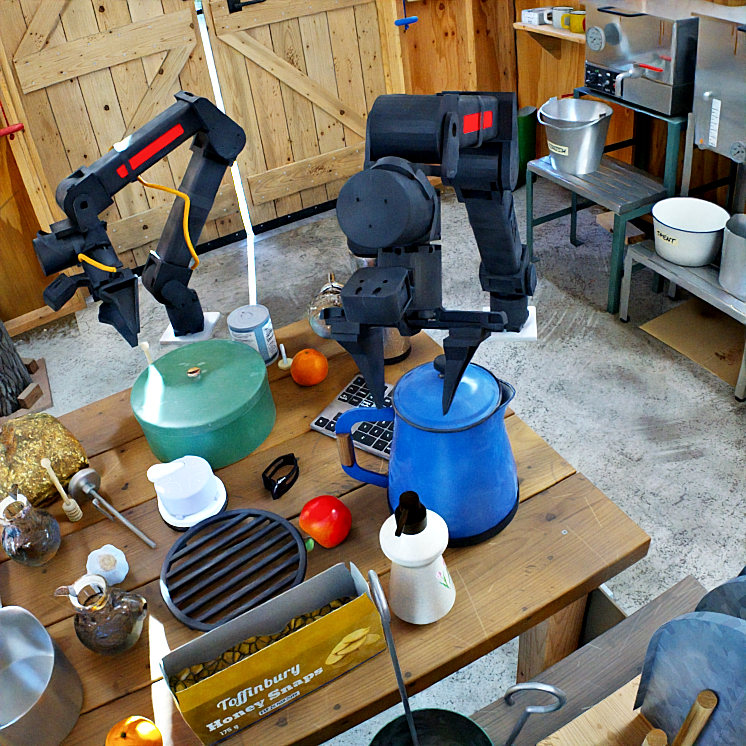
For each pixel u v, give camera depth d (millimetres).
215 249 3158
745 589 477
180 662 632
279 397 1070
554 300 2531
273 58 2804
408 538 664
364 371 654
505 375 2229
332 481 920
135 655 738
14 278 2759
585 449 1935
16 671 719
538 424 2037
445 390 630
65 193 977
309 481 925
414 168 550
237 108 2868
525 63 3187
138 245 2959
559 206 3126
